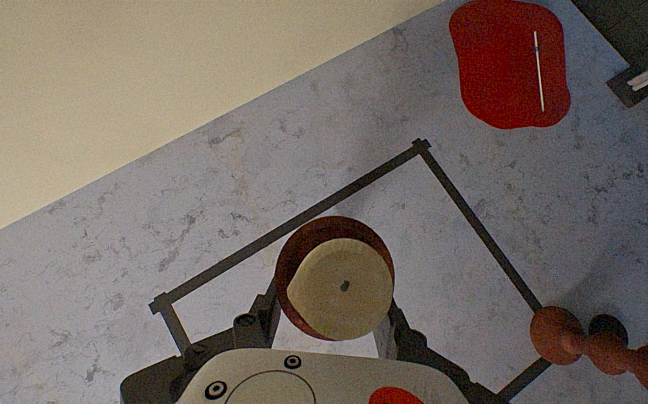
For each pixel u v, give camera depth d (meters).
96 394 0.330
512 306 0.382
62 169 0.335
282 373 0.092
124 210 0.378
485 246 0.398
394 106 0.438
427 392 0.092
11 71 0.220
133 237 0.371
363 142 0.421
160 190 0.387
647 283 0.400
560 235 0.408
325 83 0.439
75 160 0.335
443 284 0.383
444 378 0.101
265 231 0.384
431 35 0.472
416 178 0.414
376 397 0.086
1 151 0.273
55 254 0.361
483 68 0.452
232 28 0.299
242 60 0.346
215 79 0.348
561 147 0.440
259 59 0.361
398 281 0.380
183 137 0.406
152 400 0.093
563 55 0.468
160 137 0.384
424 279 0.382
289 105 0.427
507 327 0.375
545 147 0.438
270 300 0.144
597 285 0.395
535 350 0.371
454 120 0.439
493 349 0.368
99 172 0.376
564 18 0.497
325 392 0.085
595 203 0.423
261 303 0.141
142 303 0.355
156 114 0.344
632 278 0.401
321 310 0.102
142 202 0.382
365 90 0.441
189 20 0.265
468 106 0.441
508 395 0.357
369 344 0.360
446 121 0.438
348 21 0.394
